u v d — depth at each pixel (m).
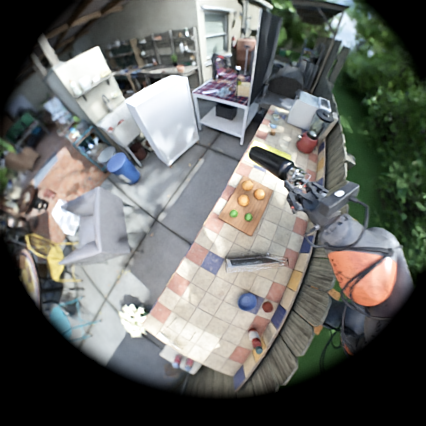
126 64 2.997
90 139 2.024
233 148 2.211
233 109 2.073
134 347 0.718
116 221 1.139
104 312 0.904
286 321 0.392
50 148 2.564
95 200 0.995
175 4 1.329
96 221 0.891
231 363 0.326
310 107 0.956
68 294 0.850
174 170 2.006
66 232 1.042
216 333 0.432
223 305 0.518
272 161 0.419
